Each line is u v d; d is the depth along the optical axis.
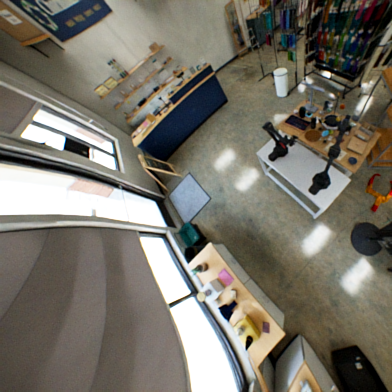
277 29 5.012
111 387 0.737
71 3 2.468
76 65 2.695
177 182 3.092
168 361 0.887
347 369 1.295
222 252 1.913
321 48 2.496
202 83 2.904
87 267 0.946
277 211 2.211
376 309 1.374
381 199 1.741
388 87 1.408
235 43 4.197
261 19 4.073
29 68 2.545
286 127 1.836
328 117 1.652
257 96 3.432
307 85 1.546
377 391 1.234
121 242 1.303
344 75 2.553
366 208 1.823
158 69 3.382
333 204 1.996
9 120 1.572
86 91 2.898
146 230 1.790
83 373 0.720
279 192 2.318
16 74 2.371
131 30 2.838
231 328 1.348
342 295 1.518
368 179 1.955
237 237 2.236
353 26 1.956
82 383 0.710
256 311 1.375
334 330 1.407
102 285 0.928
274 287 1.803
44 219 0.983
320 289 1.626
